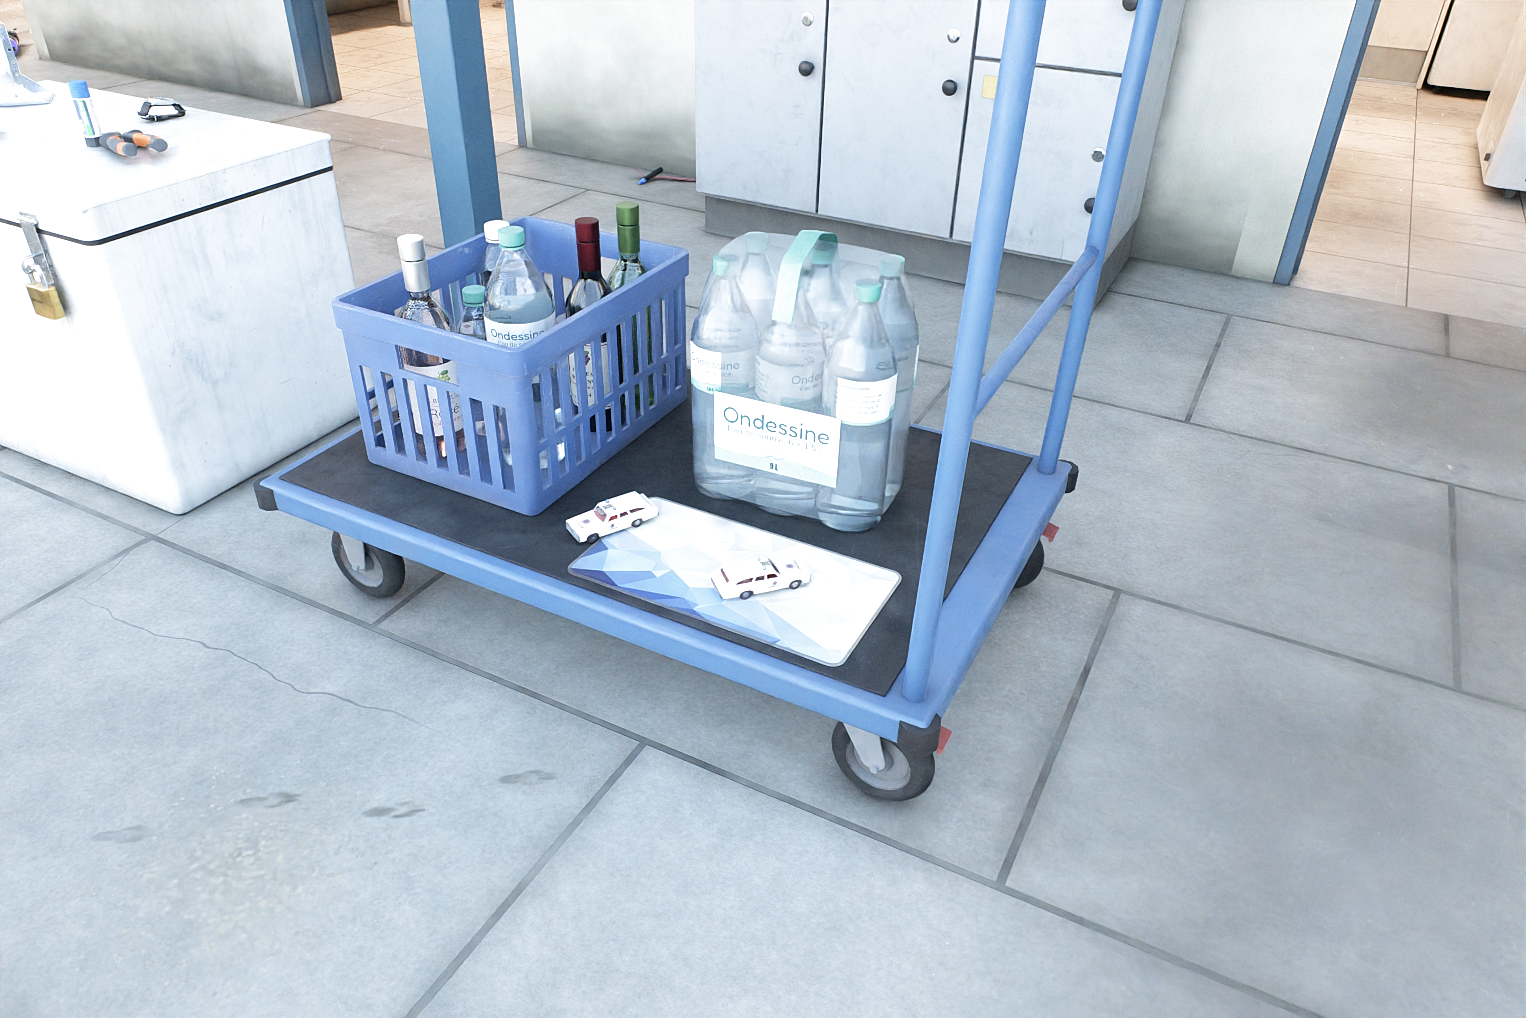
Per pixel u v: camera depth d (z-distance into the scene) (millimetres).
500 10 5737
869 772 1260
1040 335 2392
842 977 1076
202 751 1305
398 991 1052
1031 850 1213
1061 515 1787
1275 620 1569
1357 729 1386
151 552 1639
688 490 1449
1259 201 2622
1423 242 2979
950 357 2286
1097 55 2209
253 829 1210
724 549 1335
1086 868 1194
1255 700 1426
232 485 1788
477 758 1307
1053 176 2365
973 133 2401
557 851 1195
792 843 1212
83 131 1659
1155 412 2100
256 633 1489
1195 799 1281
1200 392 2177
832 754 1327
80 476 1806
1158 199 2726
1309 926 1139
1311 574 1666
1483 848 1231
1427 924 1144
